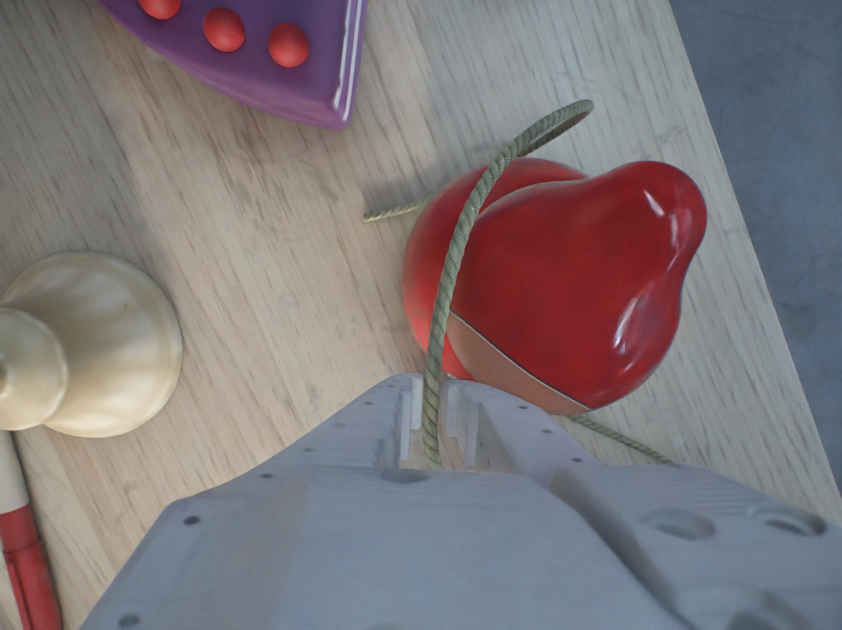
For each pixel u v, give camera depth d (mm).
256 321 258
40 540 271
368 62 243
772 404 253
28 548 264
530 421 101
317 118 219
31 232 258
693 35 1059
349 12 202
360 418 98
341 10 194
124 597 50
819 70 1058
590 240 116
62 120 251
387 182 249
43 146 253
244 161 250
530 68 241
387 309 255
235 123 248
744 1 1049
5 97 251
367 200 250
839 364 1120
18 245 259
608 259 115
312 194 251
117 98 249
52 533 275
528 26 239
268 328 259
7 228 258
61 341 212
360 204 250
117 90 249
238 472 267
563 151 244
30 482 272
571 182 130
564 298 118
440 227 187
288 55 187
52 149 253
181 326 260
